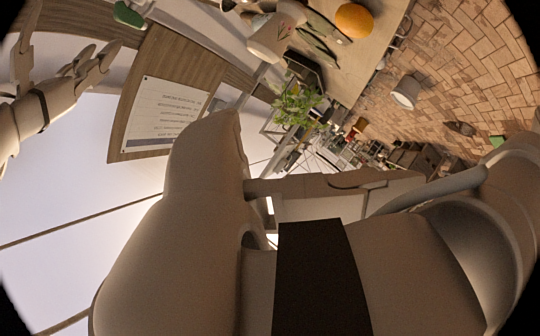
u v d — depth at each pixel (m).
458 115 1.025
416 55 0.961
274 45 0.267
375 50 0.298
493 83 0.353
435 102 1.265
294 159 2.018
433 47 0.707
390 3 0.142
